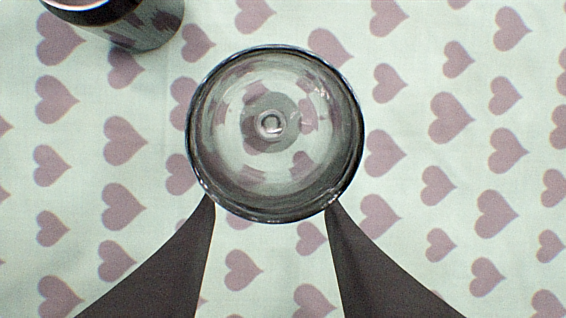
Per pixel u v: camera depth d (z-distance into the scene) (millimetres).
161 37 300
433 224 355
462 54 342
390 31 337
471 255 359
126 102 331
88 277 343
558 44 345
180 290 98
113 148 334
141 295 93
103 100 329
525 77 346
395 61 339
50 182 333
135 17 238
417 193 351
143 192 338
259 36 331
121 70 328
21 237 336
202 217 134
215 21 328
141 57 328
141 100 331
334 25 334
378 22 335
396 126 344
